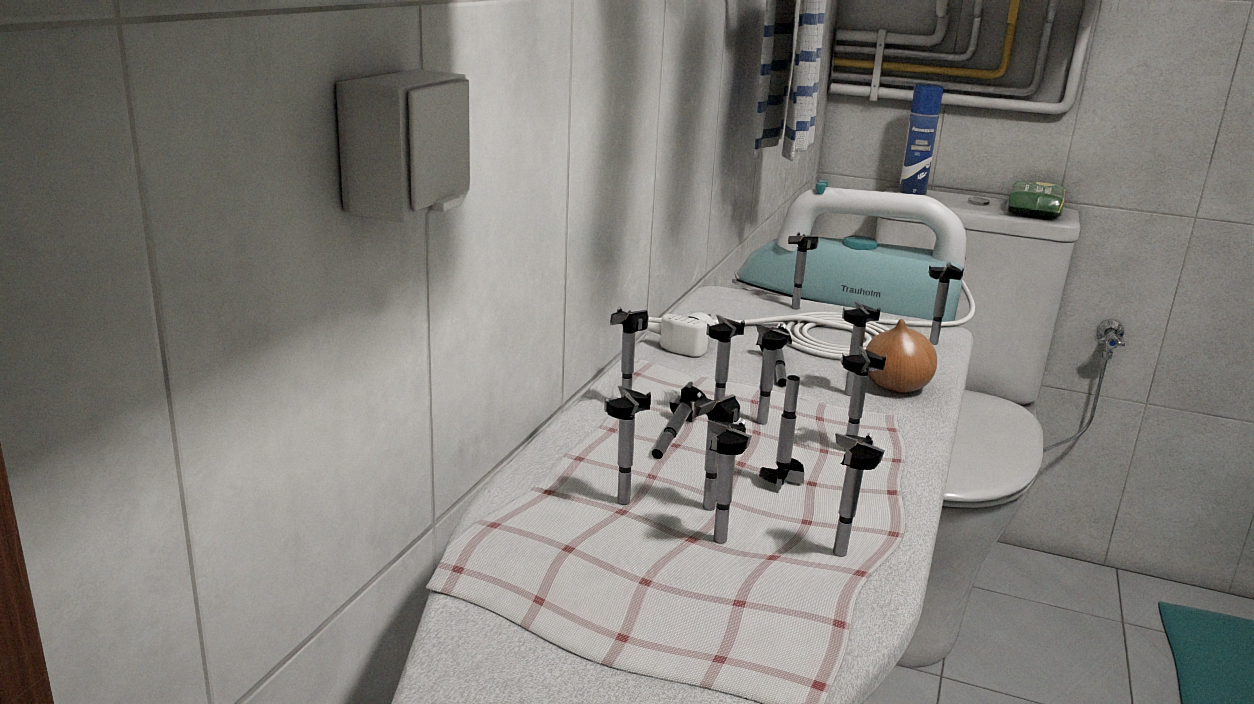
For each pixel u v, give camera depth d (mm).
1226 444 2099
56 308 449
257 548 612
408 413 751
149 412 511
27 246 430
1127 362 2115
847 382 950
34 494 455
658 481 782
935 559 1752
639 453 824
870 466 655
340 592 707
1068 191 2046
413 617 815
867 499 771
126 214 475
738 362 1017
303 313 613
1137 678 1922
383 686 789
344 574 708
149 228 490
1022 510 2305
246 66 531
